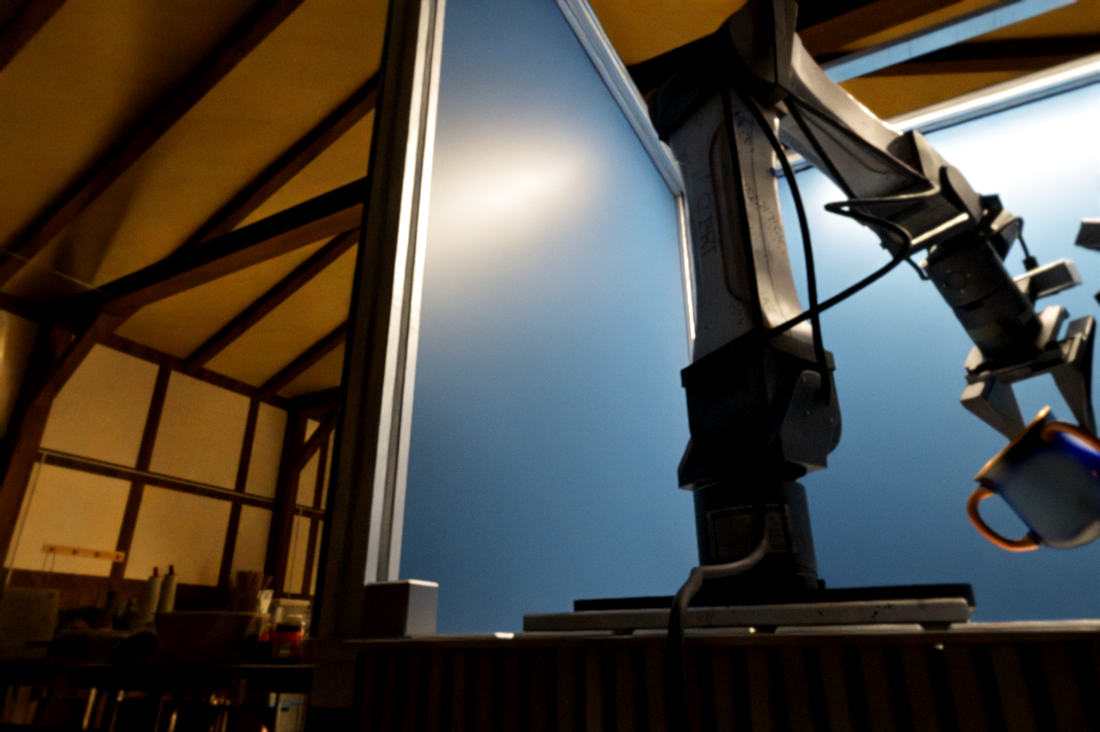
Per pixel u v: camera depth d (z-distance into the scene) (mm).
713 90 479
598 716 258
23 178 5337
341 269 7219
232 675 1612
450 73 625
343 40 5380
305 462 8223
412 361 446
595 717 259
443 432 512
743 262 431
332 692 355
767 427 385
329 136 5840
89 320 5927
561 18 925
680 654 222
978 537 917
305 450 8169
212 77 5127
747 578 346
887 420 1021
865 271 1115
